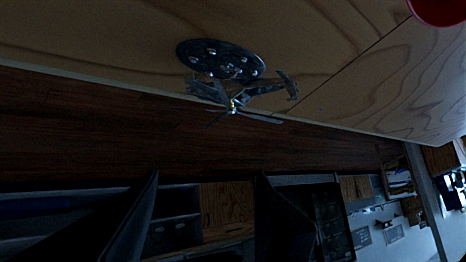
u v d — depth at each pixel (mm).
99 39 227
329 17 288
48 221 1924
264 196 139
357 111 542
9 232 1772
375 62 398
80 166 1697
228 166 2519
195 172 2393
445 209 3379
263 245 133
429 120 768
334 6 277
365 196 4586
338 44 333
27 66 228
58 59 231
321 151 3022
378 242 5192
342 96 462
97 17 210
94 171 1809
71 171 1716
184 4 223
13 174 1545
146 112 1427
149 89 299
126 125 1472
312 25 291
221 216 2534
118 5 207
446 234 3126
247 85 288
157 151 1838
